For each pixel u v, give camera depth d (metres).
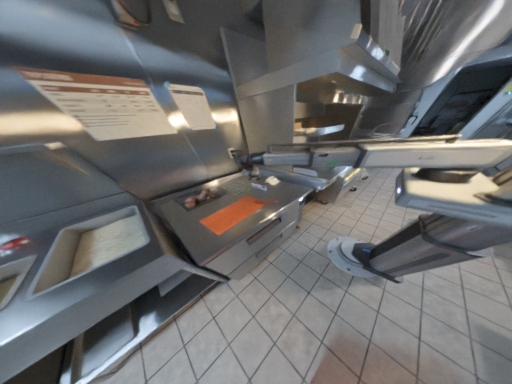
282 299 0.937
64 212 0.666
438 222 0.575
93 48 0.521
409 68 1.983
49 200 0.623
